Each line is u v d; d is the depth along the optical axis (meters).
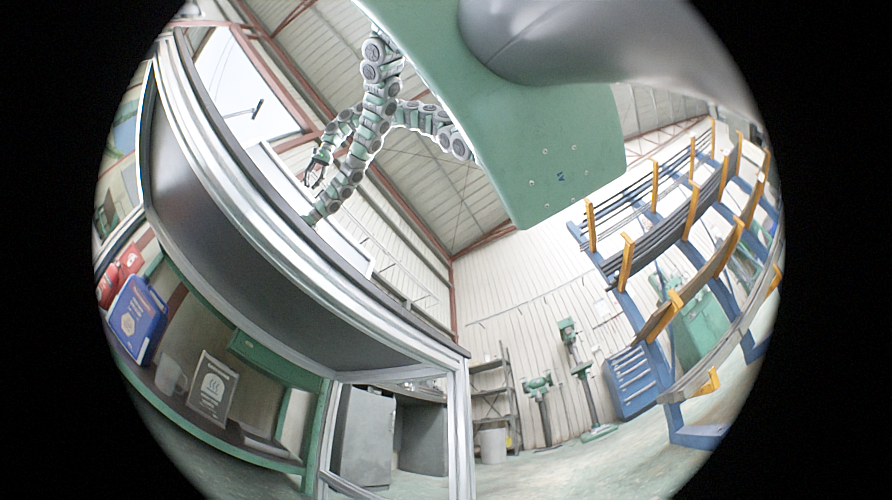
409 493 0.513
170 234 0.249
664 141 2.915
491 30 0.092
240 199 0.180
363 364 0.611
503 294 3.794
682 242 0.607
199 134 0.111
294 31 1.873
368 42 0.324
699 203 0.452
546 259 3.705
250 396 0.611
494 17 0.074
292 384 0.614
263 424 0.550
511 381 2.471
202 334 0.523
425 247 4.530
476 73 0.178
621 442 0.457
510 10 0.057
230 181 0.168
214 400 0.274
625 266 0.674
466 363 0.523
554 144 0.225
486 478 0.750
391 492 0.497
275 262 0.233
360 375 0.666
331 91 2.971
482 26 0.095
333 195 0.683
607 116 0.186
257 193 0.210
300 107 2.274
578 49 0.055
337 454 0.550
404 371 0.581
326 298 0.290
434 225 4.993
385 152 3.921
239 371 0.648
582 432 1.270
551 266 3.523
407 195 4.484
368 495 0.230
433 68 0.175
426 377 0.531
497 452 1.249
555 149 0.229
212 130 0.134
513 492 0.423
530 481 0.514
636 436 0.390
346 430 0.683
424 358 0.427
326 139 0.649
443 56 0.165
